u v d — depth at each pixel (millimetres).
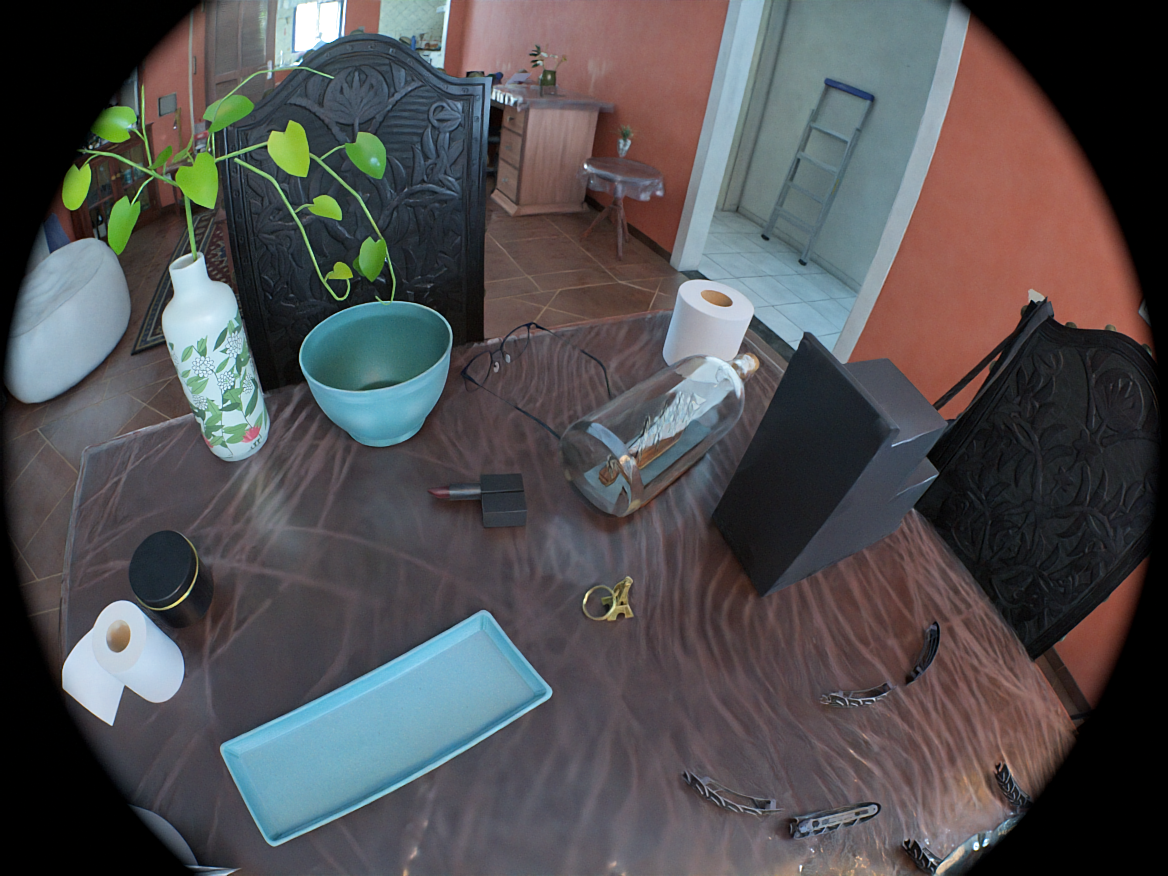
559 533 492
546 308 2244
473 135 718
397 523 471
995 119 983
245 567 403
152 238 2587
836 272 3140
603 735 357
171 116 2430
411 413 488
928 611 465
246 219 611
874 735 362
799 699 390
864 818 296
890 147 2402
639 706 378
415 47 6466
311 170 621
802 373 374
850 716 377
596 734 357
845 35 2256
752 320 2457
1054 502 542
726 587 470
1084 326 958
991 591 656
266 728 291
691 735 363
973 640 437
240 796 256
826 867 271
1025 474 590
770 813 303
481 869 265
